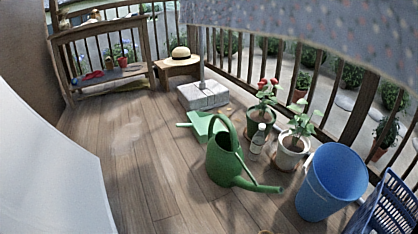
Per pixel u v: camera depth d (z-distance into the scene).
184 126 0.943
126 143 0.923
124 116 1.185
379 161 0.687
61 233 0.191
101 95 1.540
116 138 0.964
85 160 0.509
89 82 1.337
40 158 0.310
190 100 1.102
